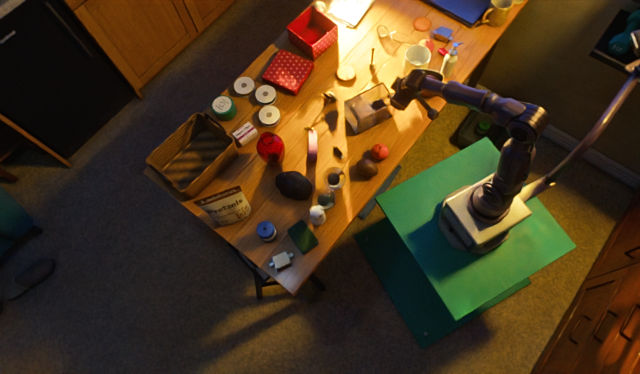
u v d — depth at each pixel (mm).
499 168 1103
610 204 2129
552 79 1980
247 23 2697
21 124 2229
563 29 1745
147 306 2073
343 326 1985
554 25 1758
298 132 1527
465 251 1467
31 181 2366
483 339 1931
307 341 1970
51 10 1777
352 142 1499
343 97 1571
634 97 1772
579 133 2128
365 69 1611
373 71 1606
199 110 2477
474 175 1569
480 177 1565
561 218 2117
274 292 2061
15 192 2346
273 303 2042
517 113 932
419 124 1510
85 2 1884
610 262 1810
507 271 1435
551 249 1454
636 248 1556
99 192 2316
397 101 1192
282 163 1484
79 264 2172
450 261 1457
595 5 1583
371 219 2170
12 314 2096
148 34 2271
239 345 1982
